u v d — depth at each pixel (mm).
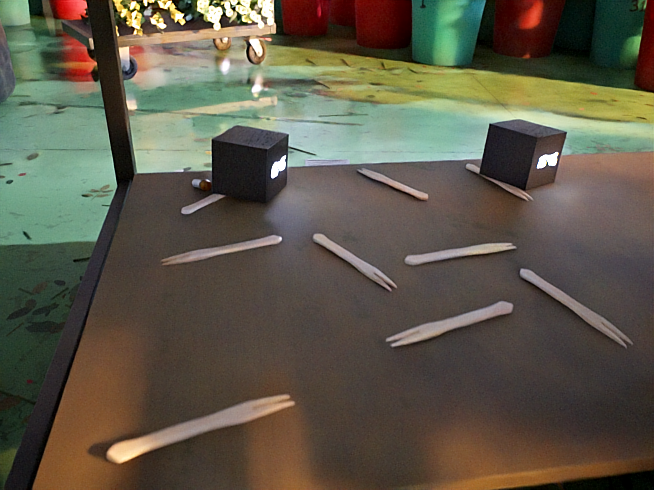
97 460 586
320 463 587
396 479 571
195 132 2118
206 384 684
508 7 3265
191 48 3477
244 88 2675
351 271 908
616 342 762
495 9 3393
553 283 885
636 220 1077
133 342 749
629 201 1150
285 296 845
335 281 882
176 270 904
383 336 767
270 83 2762
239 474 574
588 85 2809
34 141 2011
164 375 696
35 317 1131
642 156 1374
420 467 584
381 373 704
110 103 1189
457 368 714
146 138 2053
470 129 2190
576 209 1115
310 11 3808
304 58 3269
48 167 1805
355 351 740
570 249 978
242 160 1085
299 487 561
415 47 3193
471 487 577
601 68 3143
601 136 2138
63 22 2945
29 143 1993
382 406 656
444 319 801
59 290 1213
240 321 791
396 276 897
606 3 3049
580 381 696
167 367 709
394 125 2221
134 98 2503
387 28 3457
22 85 2670
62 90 2603
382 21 3438
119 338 756
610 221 1072
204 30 2826
